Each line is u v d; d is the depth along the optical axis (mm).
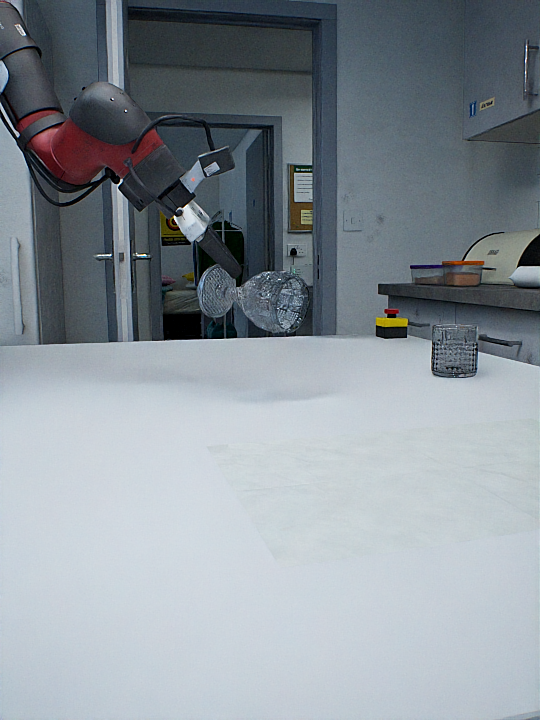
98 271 2540
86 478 582
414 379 1089
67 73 2411
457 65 2716
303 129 4547
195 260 7145
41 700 277
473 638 323
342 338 1740
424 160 2746
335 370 1193
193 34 3749
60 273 2398
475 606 354
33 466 619
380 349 1497
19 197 1816
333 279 2724
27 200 1823
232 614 349
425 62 2686
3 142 1787
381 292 2227
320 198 2678
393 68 2662
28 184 1819
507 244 2036
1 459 642
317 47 2618
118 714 268
